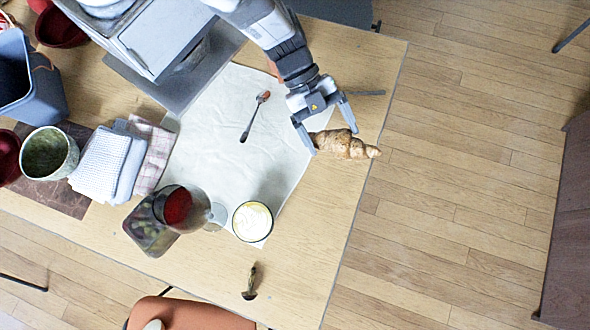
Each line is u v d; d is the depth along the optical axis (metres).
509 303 1.225
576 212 1.124
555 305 1.078
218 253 0.654
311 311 0.611
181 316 0.890
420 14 1.616
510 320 1.209
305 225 0.657
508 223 1.307
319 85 0.540
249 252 0.650
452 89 1.489
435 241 1.311
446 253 1.295
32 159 0.704
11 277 1.185
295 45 0.504
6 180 0.676
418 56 1.550
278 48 0.501
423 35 1.580
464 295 1.246
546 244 1.273
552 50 1.496
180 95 0.746
